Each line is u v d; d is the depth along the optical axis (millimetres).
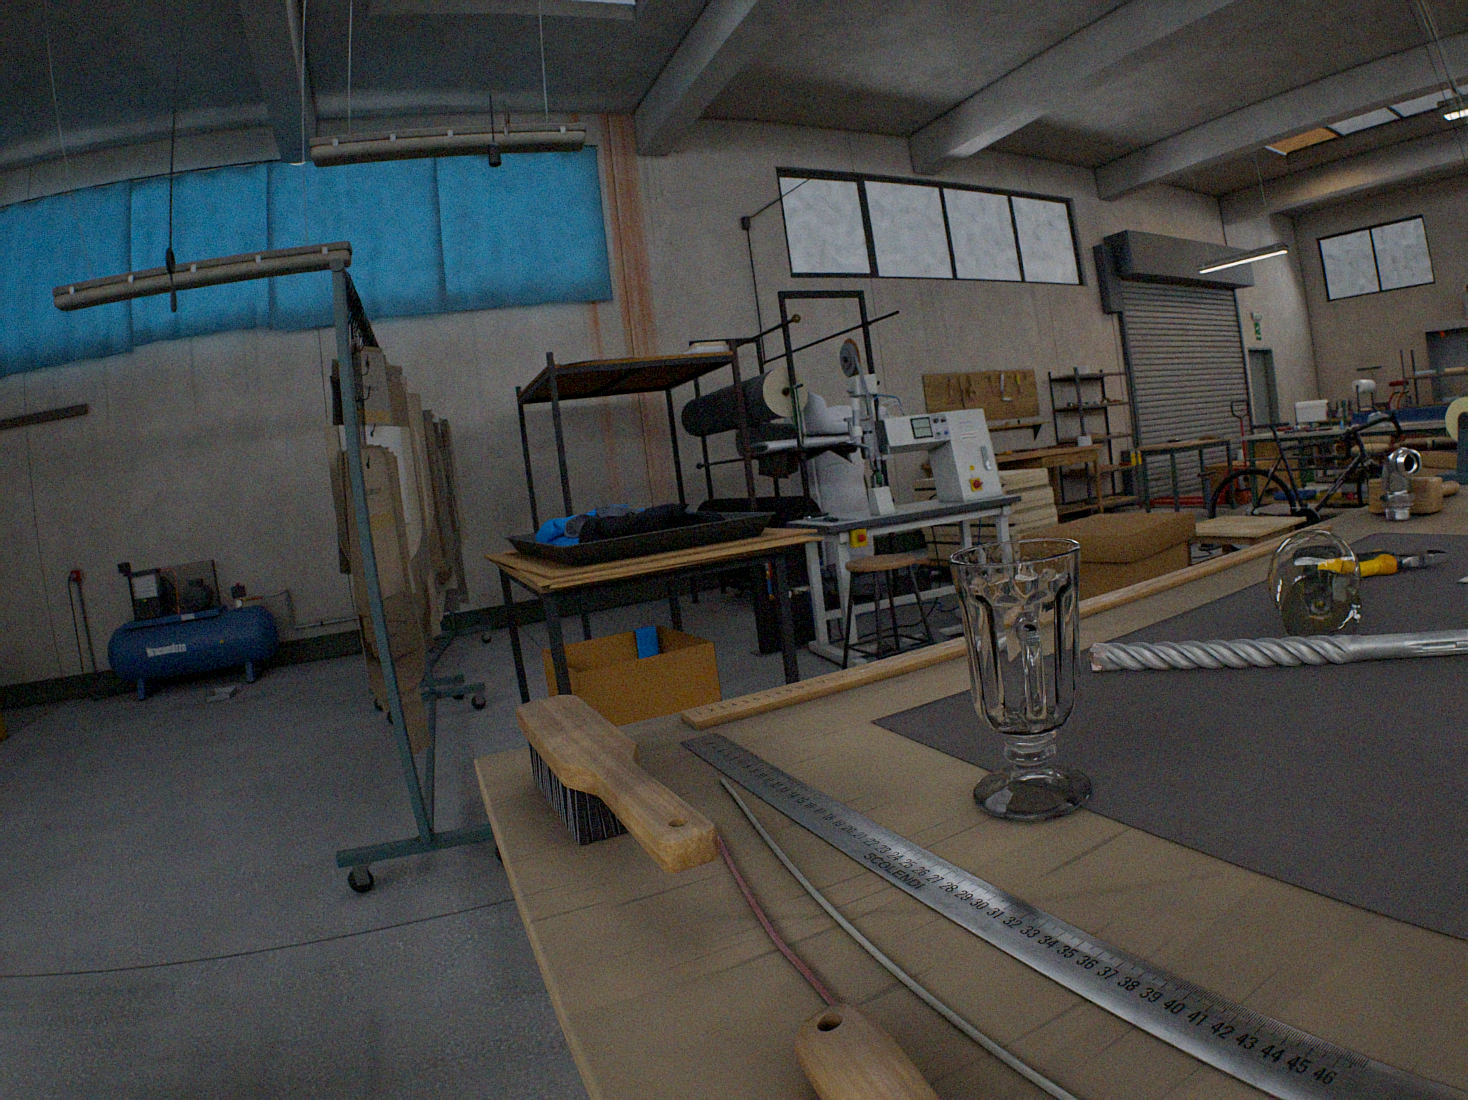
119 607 5134
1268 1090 161
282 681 5135
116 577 5124
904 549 8169
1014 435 8804
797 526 4164
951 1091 199
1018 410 8806
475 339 6344
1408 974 183
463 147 3160
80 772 3154
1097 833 341
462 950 1726
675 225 7063
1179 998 214
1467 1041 141
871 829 387
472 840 2144
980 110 7064
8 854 2109
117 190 4862
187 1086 1119
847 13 5432
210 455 5453
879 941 288
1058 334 9116
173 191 5139
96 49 3611
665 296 7040
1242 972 218
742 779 478
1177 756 402
